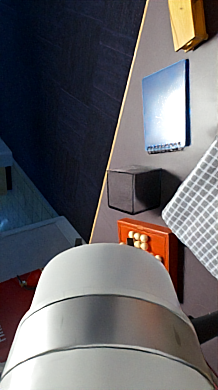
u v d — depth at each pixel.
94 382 0.061
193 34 0.333
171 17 0.350
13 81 3.060
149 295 0.088
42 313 0.088
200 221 0.369
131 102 0.496
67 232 2.815
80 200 2.568
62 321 0.079
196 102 0.389
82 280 0.111
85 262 0.122
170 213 0.404
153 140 0.469
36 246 2.620
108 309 0.079
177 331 0.081
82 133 2.194
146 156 0.505
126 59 1.569
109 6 1.561
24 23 2.450
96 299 0.083
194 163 0.422
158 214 0.525
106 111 1.859
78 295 0.087
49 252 2.591
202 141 0.399
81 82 1.998
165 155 0.466
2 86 3.401
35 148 3.109
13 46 2.786
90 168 2.251
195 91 0.385
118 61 1.626
